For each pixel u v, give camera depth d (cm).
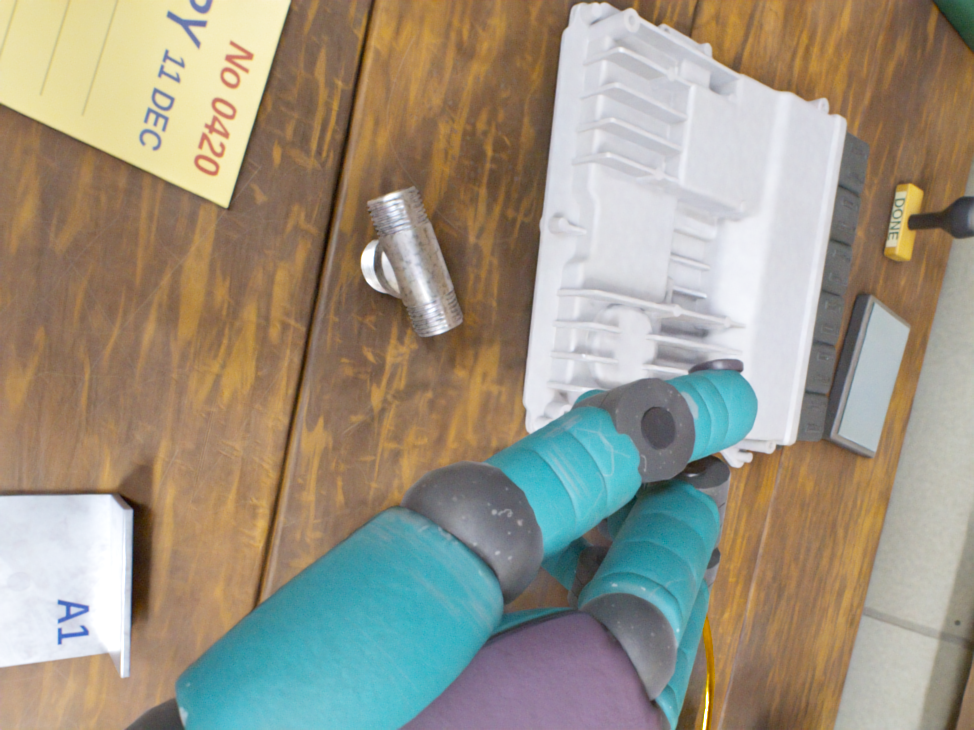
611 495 11.6
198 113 26.7
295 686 8.2
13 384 25.0
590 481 11.2
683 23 40.4
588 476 11.2
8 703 26.5
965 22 56.3
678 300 42.6
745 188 40.4
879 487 63.3
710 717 49.7
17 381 25.0
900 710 62.7
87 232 25.5
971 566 59.9
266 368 30.0
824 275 45.4
